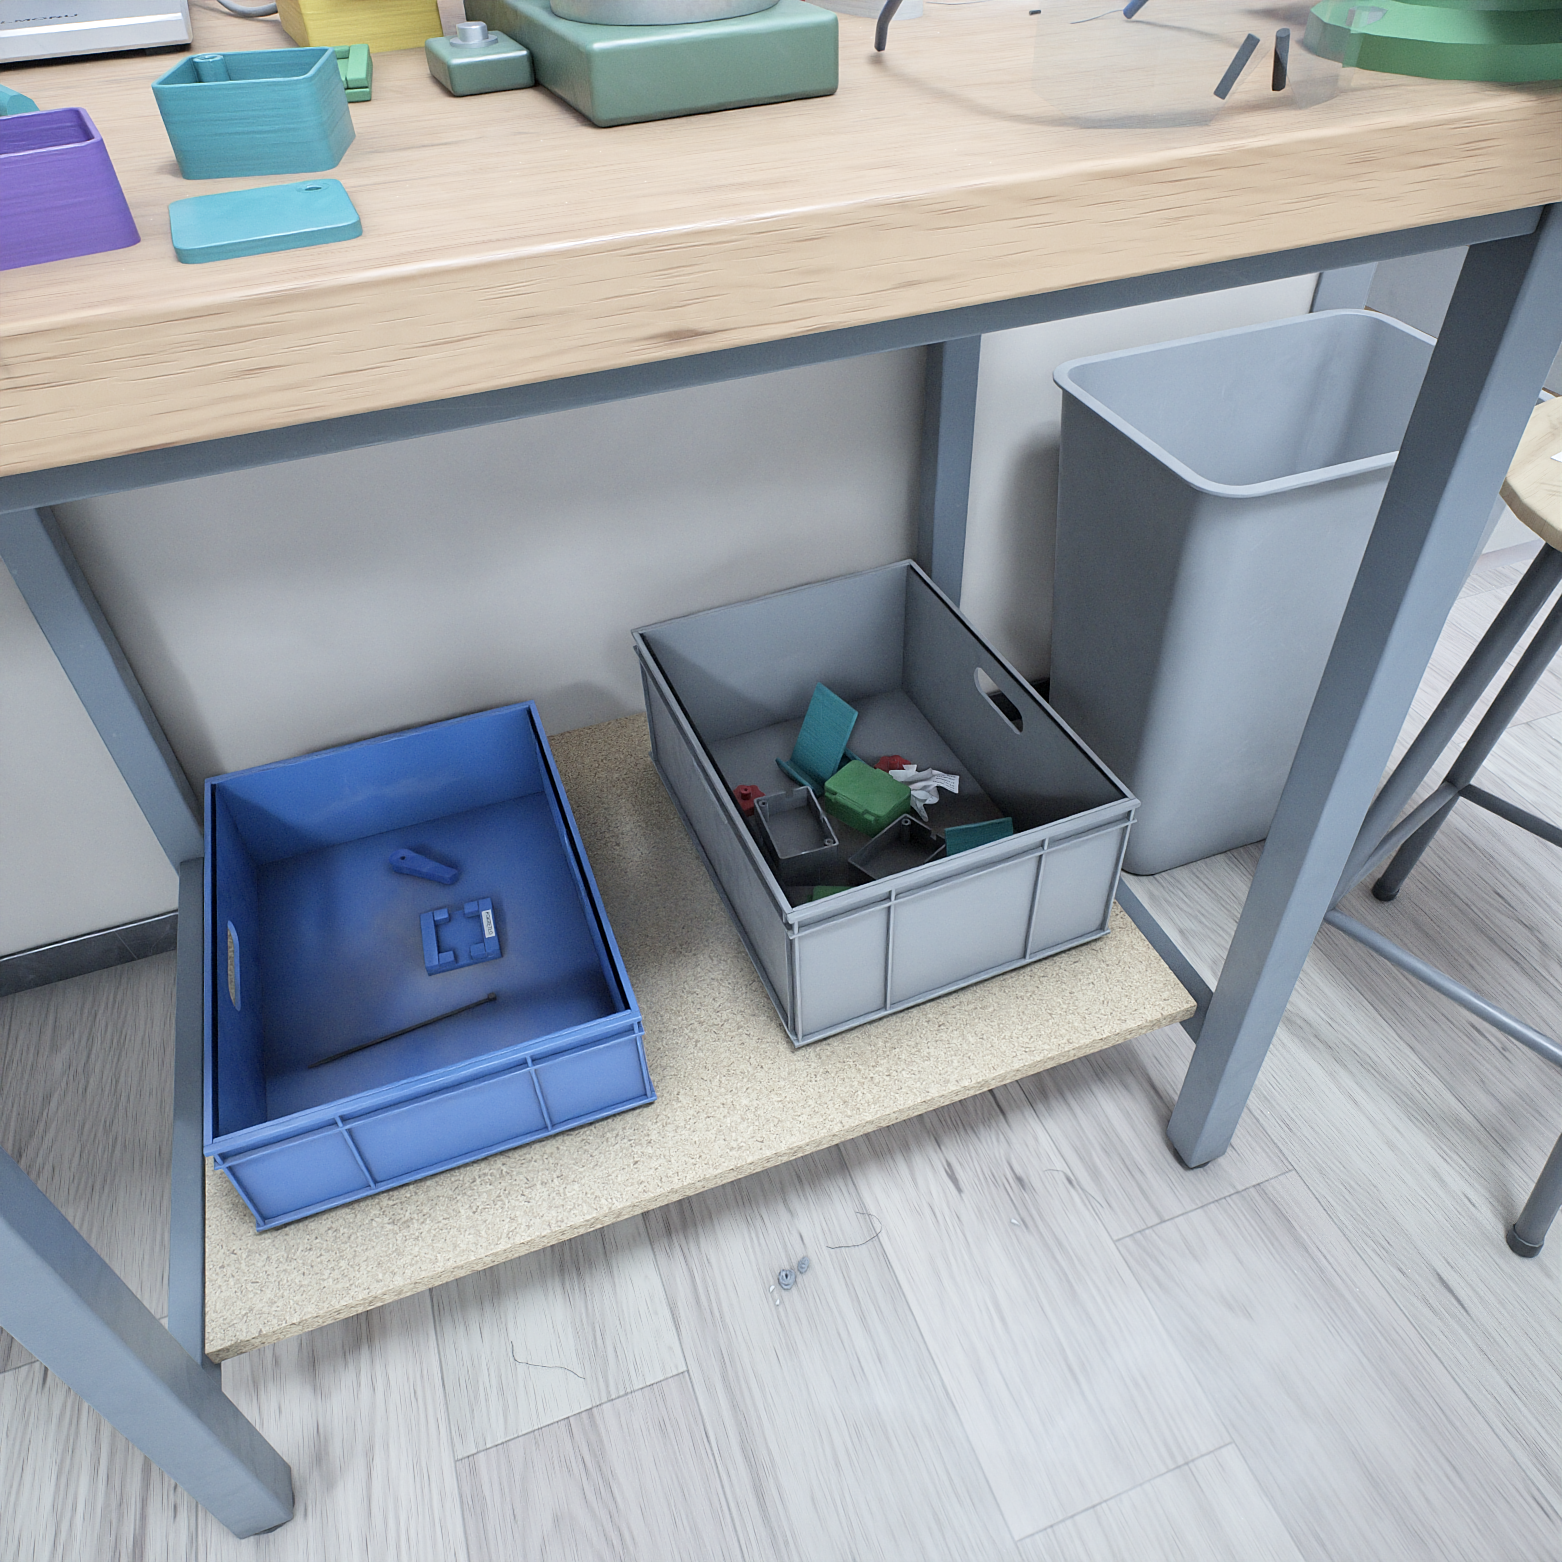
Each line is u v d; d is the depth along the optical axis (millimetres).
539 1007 990
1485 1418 924
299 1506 904
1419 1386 943
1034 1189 1079
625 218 352
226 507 1045
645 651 1095
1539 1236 1002
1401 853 1265
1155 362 1208
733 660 1182
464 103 468
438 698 1246
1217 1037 970
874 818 1103
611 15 430
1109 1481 899
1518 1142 1098
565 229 346
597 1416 945
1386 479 1037
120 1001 1273
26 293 320
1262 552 1044
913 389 1214
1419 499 634
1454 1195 1062
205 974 889
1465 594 1766
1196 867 1370
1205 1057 997
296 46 565
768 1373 966
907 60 500
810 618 1187
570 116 447
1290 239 424
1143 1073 1166
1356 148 410
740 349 435
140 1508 907
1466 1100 1133
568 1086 879
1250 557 1043
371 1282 831
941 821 1140
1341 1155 1094
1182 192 397
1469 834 1395
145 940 1301
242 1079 879
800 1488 902
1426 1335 972
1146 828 1301
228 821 1060
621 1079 896
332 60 412
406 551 1130
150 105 482
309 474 1052
